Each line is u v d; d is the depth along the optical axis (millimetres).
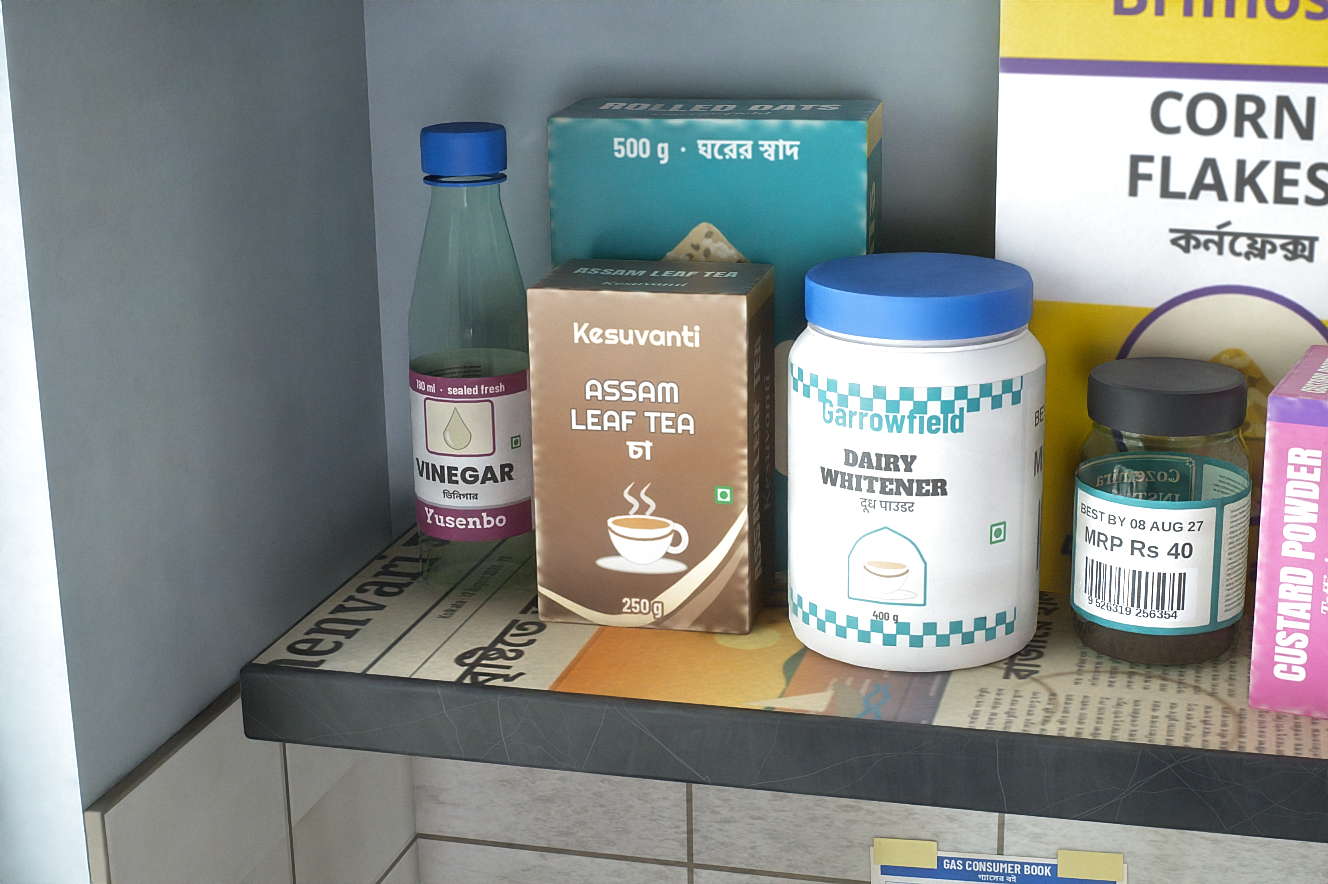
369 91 985
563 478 827
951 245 935
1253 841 965
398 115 984
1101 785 729
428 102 979
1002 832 996
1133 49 799
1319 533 725
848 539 780
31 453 732
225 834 865
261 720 809
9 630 755
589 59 954
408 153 988
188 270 825
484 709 783
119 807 779
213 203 842
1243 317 810
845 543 781
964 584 777
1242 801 717
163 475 815
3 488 739
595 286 811
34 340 721
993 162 920
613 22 946
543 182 975
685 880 1046
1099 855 985
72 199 739
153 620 813
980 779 740
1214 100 793
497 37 962
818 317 779
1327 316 798
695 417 809
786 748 756
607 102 906
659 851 1045
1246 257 804
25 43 704
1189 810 723
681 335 801
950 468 764
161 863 813
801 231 856
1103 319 831
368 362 1004
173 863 822
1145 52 798
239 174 863
